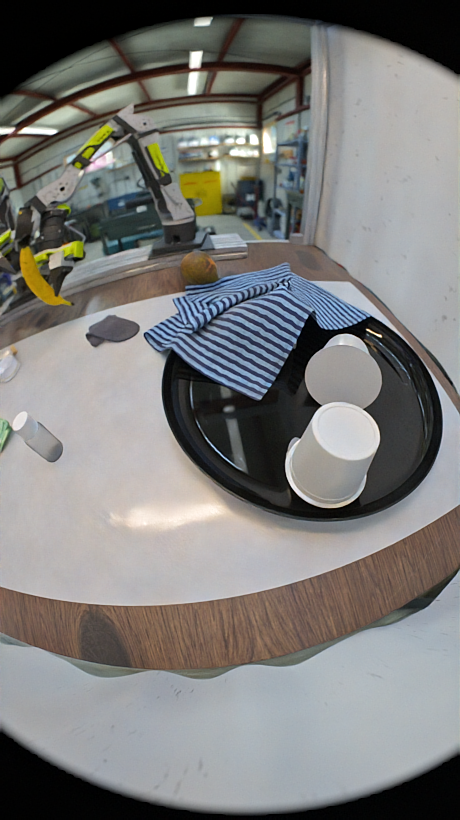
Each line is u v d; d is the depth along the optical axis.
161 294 0.503
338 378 0.282
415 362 0.345
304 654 0.514
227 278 0.508
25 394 0.339
